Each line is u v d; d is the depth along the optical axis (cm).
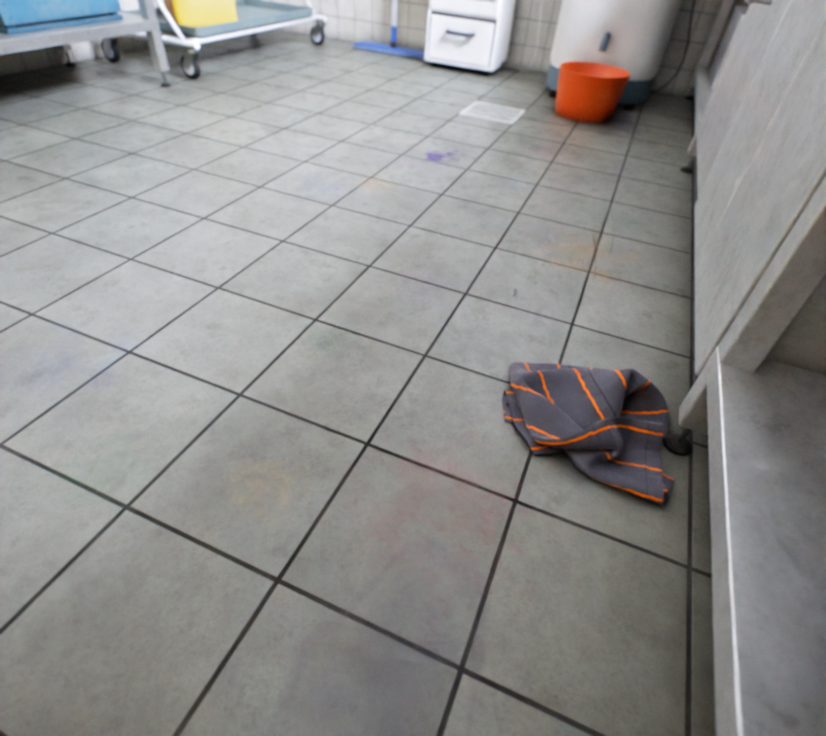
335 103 176.7
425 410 69.4
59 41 140.4
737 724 30.2
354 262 97.5
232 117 157.5
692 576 53.8
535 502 59.4
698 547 56.4
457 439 65.9
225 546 52.7
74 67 187.7
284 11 240.4
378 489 59.3
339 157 138.4
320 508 56.9
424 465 62.4
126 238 98.2
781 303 49.6
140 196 112.2
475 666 45.8
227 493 57.5
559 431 64.6
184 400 67.7
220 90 178.7
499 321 86.2
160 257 93.9
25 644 44.6
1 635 45.0
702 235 86.1
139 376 70.5
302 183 123.6
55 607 47.1
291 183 123.2
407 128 161.4
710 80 181.8
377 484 59.8
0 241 94.2
